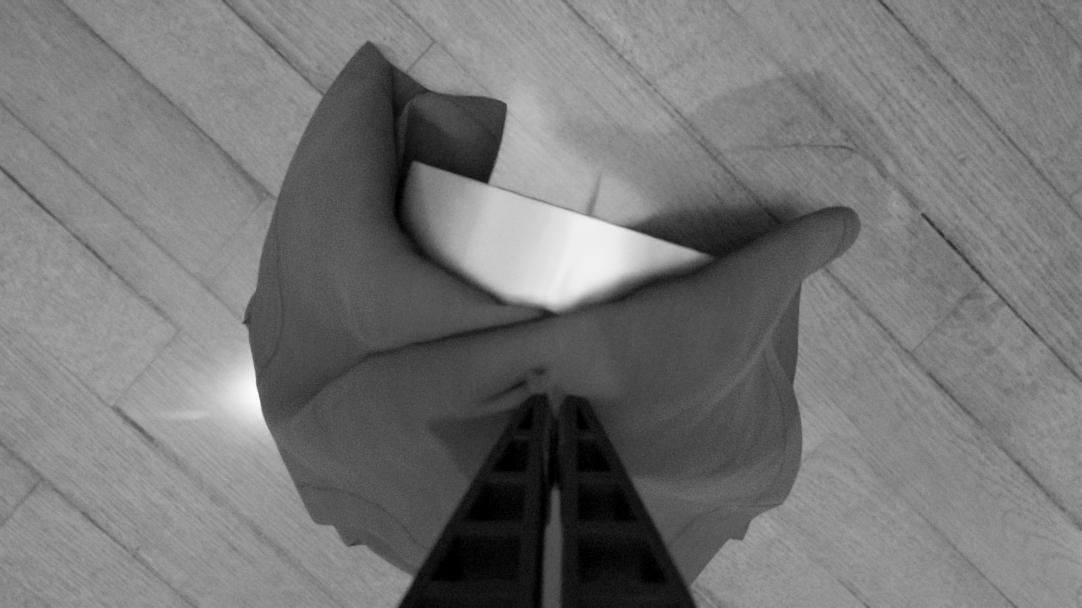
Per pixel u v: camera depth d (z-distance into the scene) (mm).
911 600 299
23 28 266
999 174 276
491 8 267
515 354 162
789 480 268
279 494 291
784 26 268
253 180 274
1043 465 292
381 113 235
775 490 266
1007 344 285
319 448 227
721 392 186
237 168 274
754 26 268
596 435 151
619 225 278
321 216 214
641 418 175
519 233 174
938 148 275
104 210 276
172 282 279
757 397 229
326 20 267
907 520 295
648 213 277
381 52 269
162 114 271
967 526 295
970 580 298
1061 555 297
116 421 287
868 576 298
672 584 113
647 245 173
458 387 163
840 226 231
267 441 288
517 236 174
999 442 290
